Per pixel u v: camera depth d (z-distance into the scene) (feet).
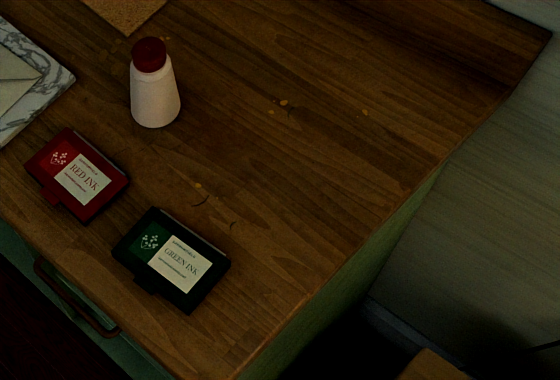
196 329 2.428
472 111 2.580
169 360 2.401
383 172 2.544
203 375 2.361
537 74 2.565
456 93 2.619
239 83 2.801
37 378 5.344
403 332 4.758
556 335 3.634
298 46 2.821
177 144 2.740
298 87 2.746
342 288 3.441
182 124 2.772
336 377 4.979
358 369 4.977
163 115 2.720
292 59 2.802
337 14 2.847
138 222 2.573
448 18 2.559
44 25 3.096
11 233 5.489
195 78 2.848
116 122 2.831
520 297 3.601
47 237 2.675
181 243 2.508
